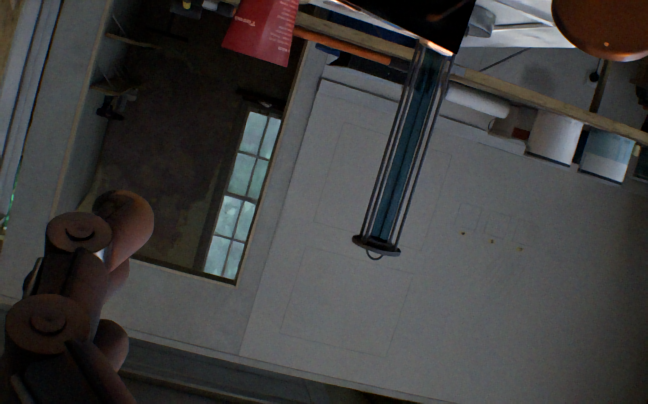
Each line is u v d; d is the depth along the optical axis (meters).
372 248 1.235
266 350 3.993
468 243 4.079
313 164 3.867
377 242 1.250
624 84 4.080
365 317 4.052
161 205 6.974
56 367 0.102
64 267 0.120
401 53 2.201
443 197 4.011
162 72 6.776
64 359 0.103
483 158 4.012
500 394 4.272
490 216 4.074
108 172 6.843
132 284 3.820
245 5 0.773
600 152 2.427
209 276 3.922
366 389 4.123
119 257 0.133
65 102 3.617
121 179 6.874
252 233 3.874
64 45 3.571
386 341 4.096
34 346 0.103
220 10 2.113
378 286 4.035
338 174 3.897
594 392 4.383
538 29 1.195
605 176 2.420
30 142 3.620
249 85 6.924
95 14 3.571
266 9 0.776
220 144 6.970
